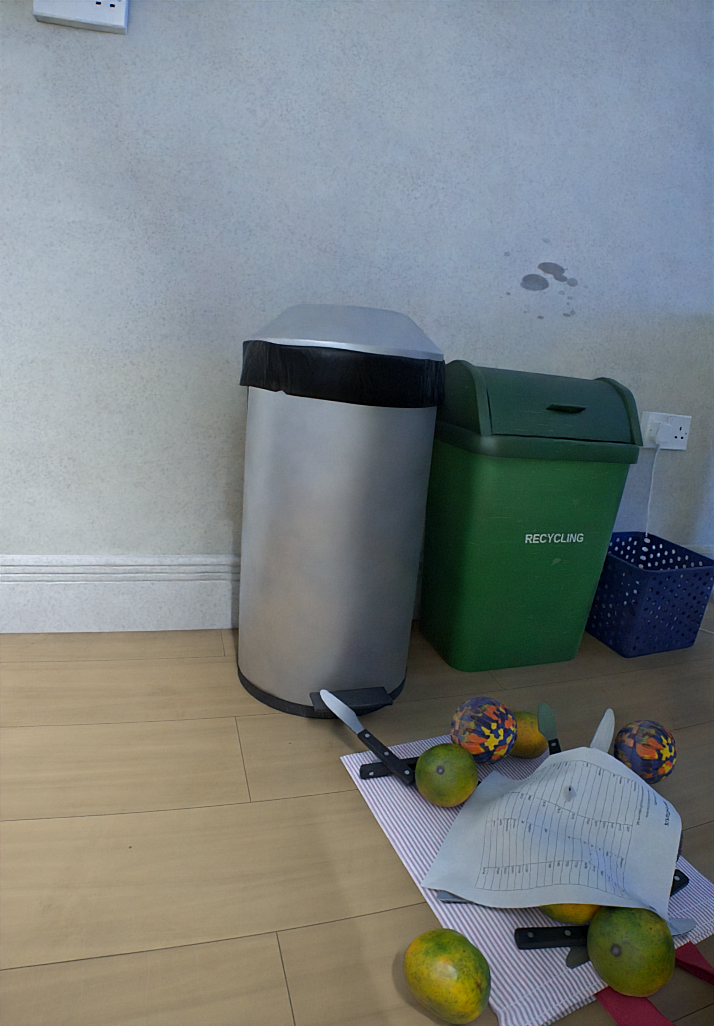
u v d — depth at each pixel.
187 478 1.088
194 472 1.089
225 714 0.885
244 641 0.947
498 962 0.506
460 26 1.015
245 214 1.000
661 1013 0.442
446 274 1.134
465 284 1.151
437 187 1.085
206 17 0.894
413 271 1.114
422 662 1.104
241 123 0.957
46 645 1.015
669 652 1.208
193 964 0.487
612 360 1.297
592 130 1.145
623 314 1.276
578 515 1.040
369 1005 0.465
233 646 1.097
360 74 0.990
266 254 1.028
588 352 1.273
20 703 0.839
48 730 0.788
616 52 1.115
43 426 0.989
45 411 0.984
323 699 0.846
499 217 1.136
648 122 1.177
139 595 1.097
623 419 1.046
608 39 1.103
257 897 0.569
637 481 1.405
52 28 0.833
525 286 1.189
